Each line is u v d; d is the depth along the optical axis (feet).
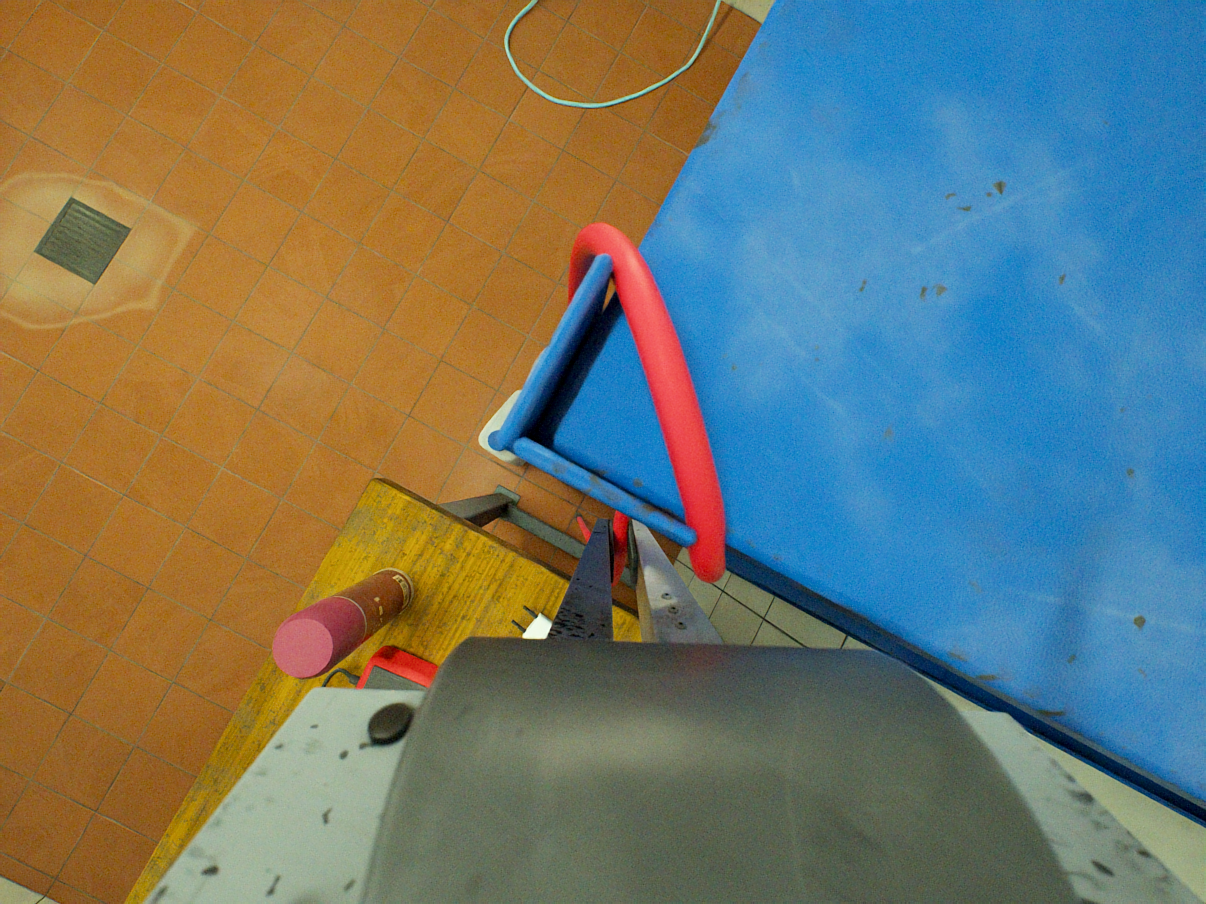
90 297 4.289
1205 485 0.276
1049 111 0.283
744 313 0.262
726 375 0.259
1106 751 0.292
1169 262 0.283
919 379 0.267
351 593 1.233
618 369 0.255
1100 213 0.281
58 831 4.021
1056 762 0.203
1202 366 0.280
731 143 0.267
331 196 4.497
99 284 4.301
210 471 4.276
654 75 4.800
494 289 4.557
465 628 1.572
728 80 4.854
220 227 4.407
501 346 4.530
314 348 4.404
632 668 0.166
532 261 4.599
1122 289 0.279
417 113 4.603
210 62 4.488
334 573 1.552
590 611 0.393
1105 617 0.267
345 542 1.560
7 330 4.222
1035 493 0.268
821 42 0.275
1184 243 0.284
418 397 4.446
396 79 4.607
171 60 4.463
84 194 4.337
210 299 4.363
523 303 4.569
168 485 4.244
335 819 0.174
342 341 4.426
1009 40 0.284
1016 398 0.271
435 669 1.512
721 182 0.265
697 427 0.211
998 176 0.278
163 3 4.489
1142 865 0.165
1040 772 0.199
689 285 0.261
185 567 4.214
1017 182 0.278
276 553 4.276
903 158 0.274
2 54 4.357
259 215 4.438
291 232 4.450
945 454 0.265
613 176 4.707
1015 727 0.221
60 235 4.299
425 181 4.569
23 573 4.117
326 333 4.420
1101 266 0.279
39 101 4.356
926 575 0.261
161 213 4.376
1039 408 0.271
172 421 4.277
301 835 0.168
